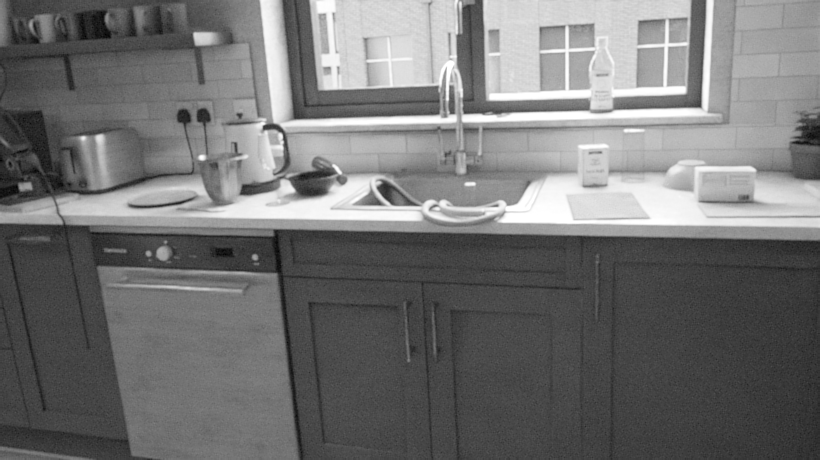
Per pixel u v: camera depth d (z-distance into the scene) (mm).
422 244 1783
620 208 1700
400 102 2500
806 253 1523
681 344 1663
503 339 1790
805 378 1602
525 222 1642
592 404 1759
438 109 2427
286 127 2400
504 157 2236
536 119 2157
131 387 2163
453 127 2235
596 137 2139
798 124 1973
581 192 1905
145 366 2125
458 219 1701
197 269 1981
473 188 1991
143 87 2544
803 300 1558
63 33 2369
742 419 1669
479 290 1764
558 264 1696
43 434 2443
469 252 1752
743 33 1952
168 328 2060
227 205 2012
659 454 1753
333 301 1893
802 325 1573
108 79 2577
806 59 1925
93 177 2276
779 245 1534
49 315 2210
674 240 1595
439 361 1850
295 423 2029
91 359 2209
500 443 1873
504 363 1807
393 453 1970
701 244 1581
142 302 2062
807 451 1638
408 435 1939
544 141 2187
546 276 1704
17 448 2500
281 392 2006
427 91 2433
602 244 1644
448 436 1904
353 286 1863
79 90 2625
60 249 2125
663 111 2152
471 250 1750
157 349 2093
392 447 1975
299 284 1909
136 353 2121
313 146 2415
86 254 2091
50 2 2568
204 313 2009
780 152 2006
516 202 2142
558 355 1750
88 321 2170
